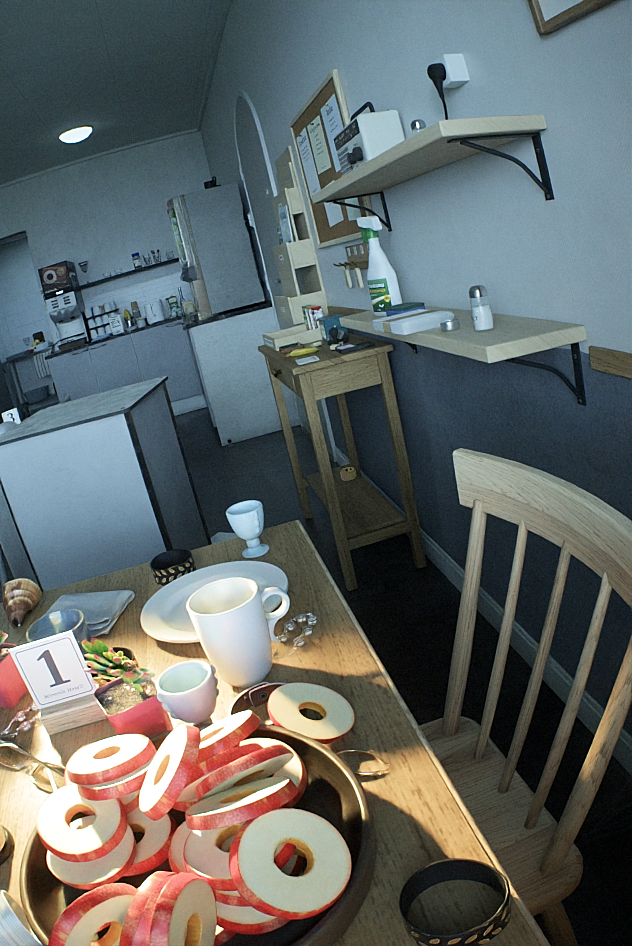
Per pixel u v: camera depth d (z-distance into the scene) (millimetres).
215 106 4386
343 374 2064
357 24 1472
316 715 571
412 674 1756
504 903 314
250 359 4436
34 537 1712
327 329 2355
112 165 5705
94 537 1704
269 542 964
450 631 1907
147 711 550
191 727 421
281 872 332
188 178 5905
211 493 3638
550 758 651
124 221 5897
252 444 4421
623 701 527
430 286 1658
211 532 3091
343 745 525
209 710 546
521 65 909
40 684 606
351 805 436
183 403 5998
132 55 3307
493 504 787
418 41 1208
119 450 1620
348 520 2356
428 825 419
